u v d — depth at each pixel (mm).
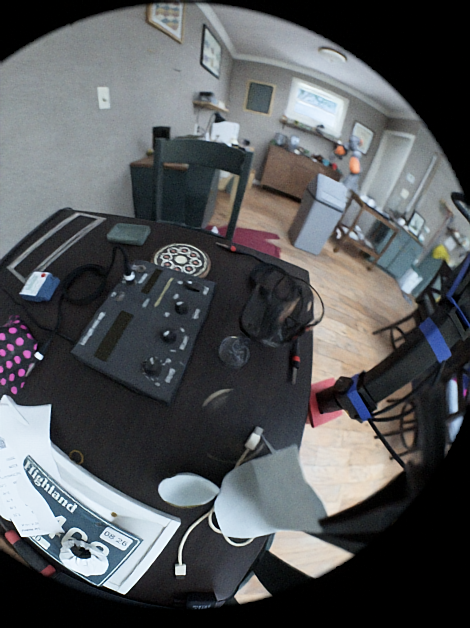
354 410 211
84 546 86
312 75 917
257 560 144
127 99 569
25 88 178
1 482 117
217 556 106
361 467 585
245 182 561
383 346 1130
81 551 84
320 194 1258
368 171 1650
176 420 243
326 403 294
